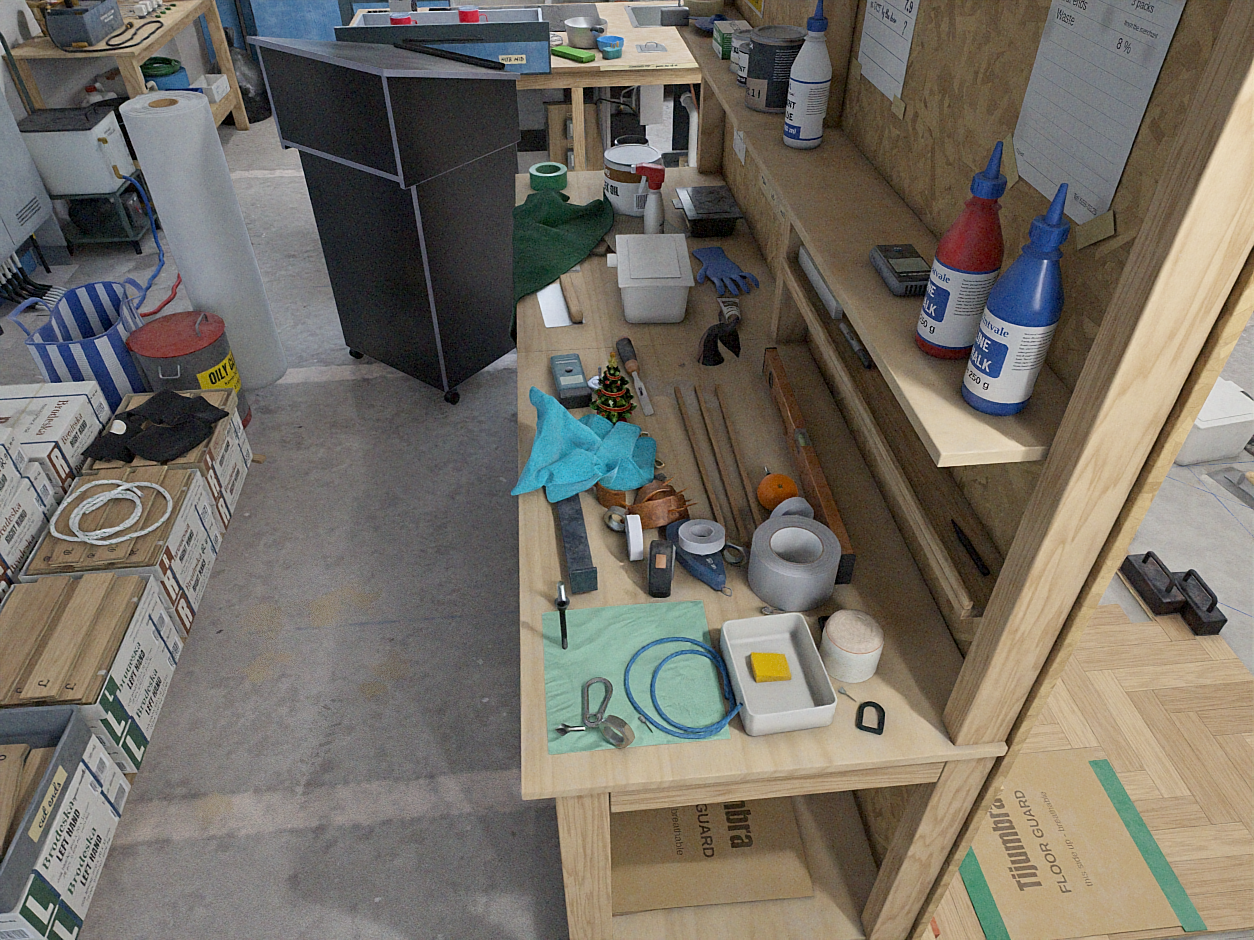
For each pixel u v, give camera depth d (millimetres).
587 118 3963
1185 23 735
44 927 1592
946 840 1288
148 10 4425
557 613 1291
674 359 1830
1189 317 714
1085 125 873
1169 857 1834
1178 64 746
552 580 1343
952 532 1135
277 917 1766
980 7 1066
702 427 1645
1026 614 952
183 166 2692
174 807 1951
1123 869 1812
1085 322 898
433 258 2791
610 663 1218
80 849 1725
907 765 1136
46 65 4217
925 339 977
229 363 2908
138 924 1757
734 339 1778
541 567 1365
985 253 893
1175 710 2114
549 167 2573
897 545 1399
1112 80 827
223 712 2144
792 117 1471
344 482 2818
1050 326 826
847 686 1189
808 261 1674
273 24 5256
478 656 2273
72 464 2463
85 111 3900
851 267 1154
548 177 2499
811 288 1651
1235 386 2903
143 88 4022
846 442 1607
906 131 1302
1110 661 2228
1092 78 856
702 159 2611
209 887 1813
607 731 1116
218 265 2912
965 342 960
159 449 2451
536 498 1491
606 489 1443
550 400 1485
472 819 1926
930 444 870
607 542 1407
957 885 1791
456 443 2974
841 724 1142
